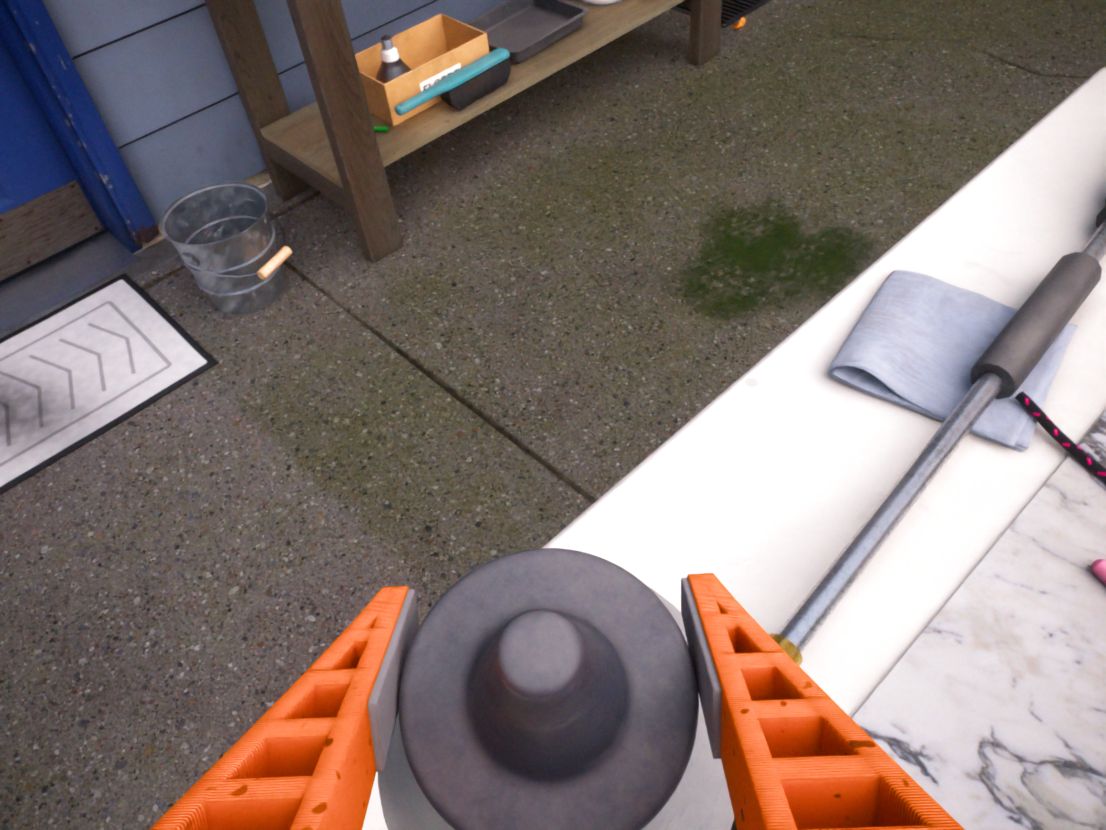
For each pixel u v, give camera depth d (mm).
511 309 1880
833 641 543
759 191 2088
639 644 119
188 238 1918
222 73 2045
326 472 1622
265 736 101
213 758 1284
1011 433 629
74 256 2105
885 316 706
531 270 1960
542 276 1944
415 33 2138
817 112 2294
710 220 2030
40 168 1978
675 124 2308
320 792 92
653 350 1766
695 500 620
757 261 1920
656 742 114
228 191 1916
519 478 1579
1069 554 567
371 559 1489
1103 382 663
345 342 1851
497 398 1712
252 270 1859
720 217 2034
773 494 618
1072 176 830
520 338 1818
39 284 2045
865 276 761
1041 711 503
